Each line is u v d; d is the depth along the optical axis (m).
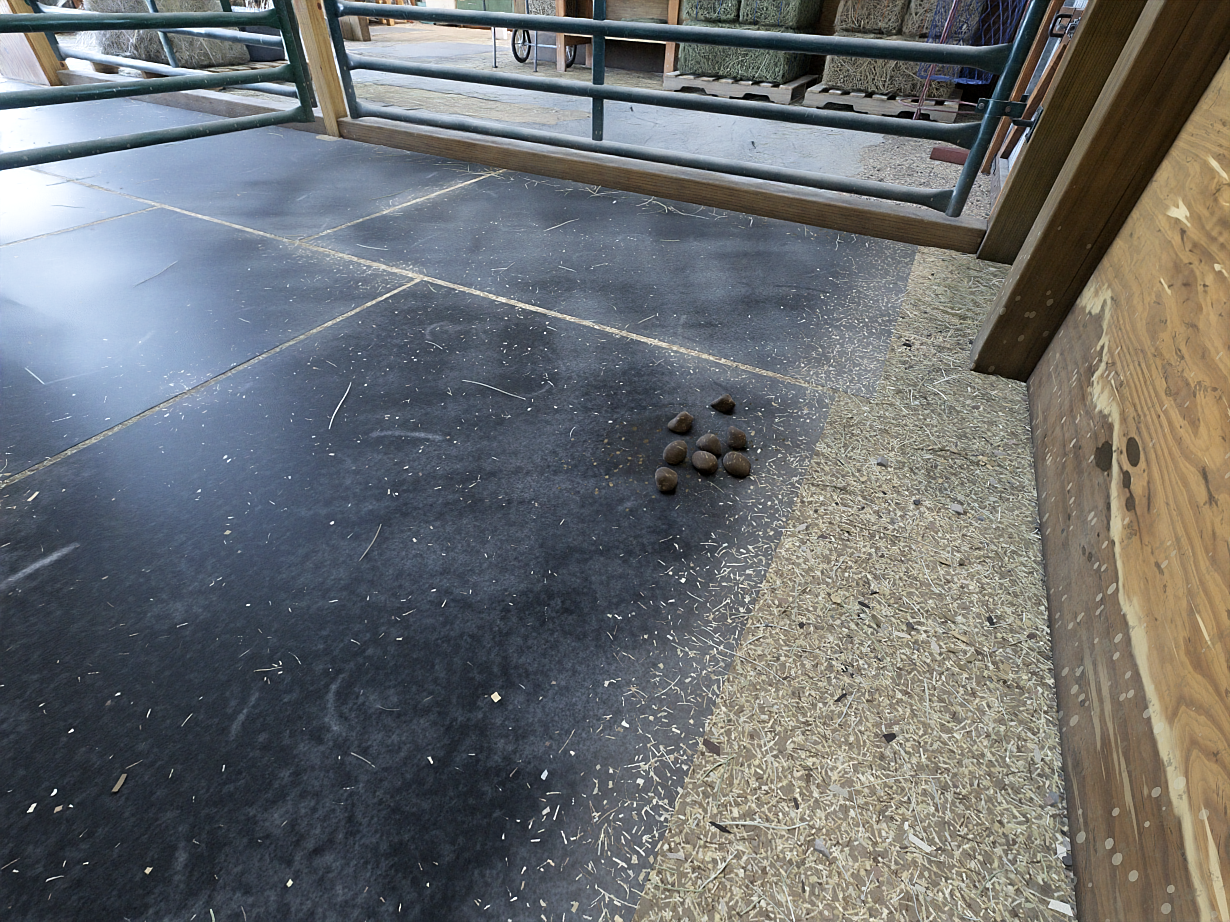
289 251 1.788
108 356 1.280
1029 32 1.634
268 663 0.733
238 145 2.794
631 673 0.742
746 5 4.218
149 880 0.556
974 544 0.941
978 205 2.495
